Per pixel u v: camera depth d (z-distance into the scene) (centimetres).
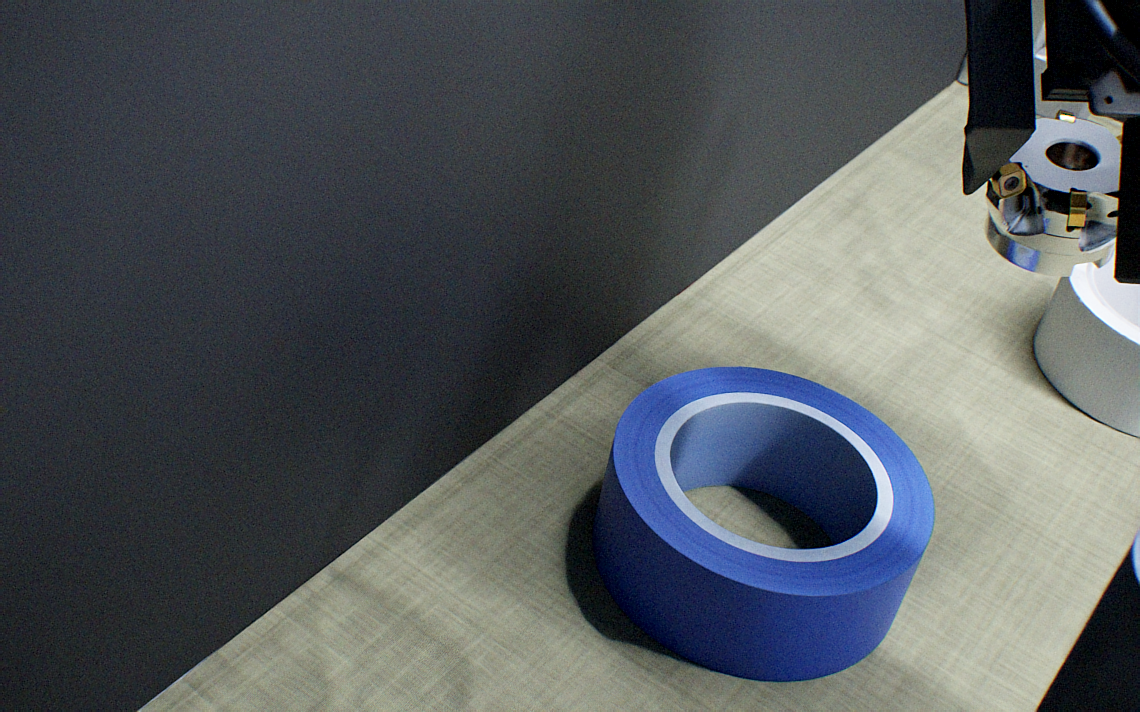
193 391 39.1
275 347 41.4
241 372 40.6
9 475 34.6
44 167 30.8
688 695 48.7
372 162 41.0
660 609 49.5
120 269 34.4
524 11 43.9
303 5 35.3
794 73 65.8
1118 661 27.1
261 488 44.5
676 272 65.5
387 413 49.0
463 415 54.0
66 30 29.5
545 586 51.6
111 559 39.7
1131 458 62.9
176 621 44.1
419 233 45.0
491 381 54.6
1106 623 27.6
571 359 60.1
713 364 63.4
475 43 42.5
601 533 52.1
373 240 43.0
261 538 46.0
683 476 55.7
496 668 48.3
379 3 37.7
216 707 45.4
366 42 38.1
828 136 74.4
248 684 46.2
